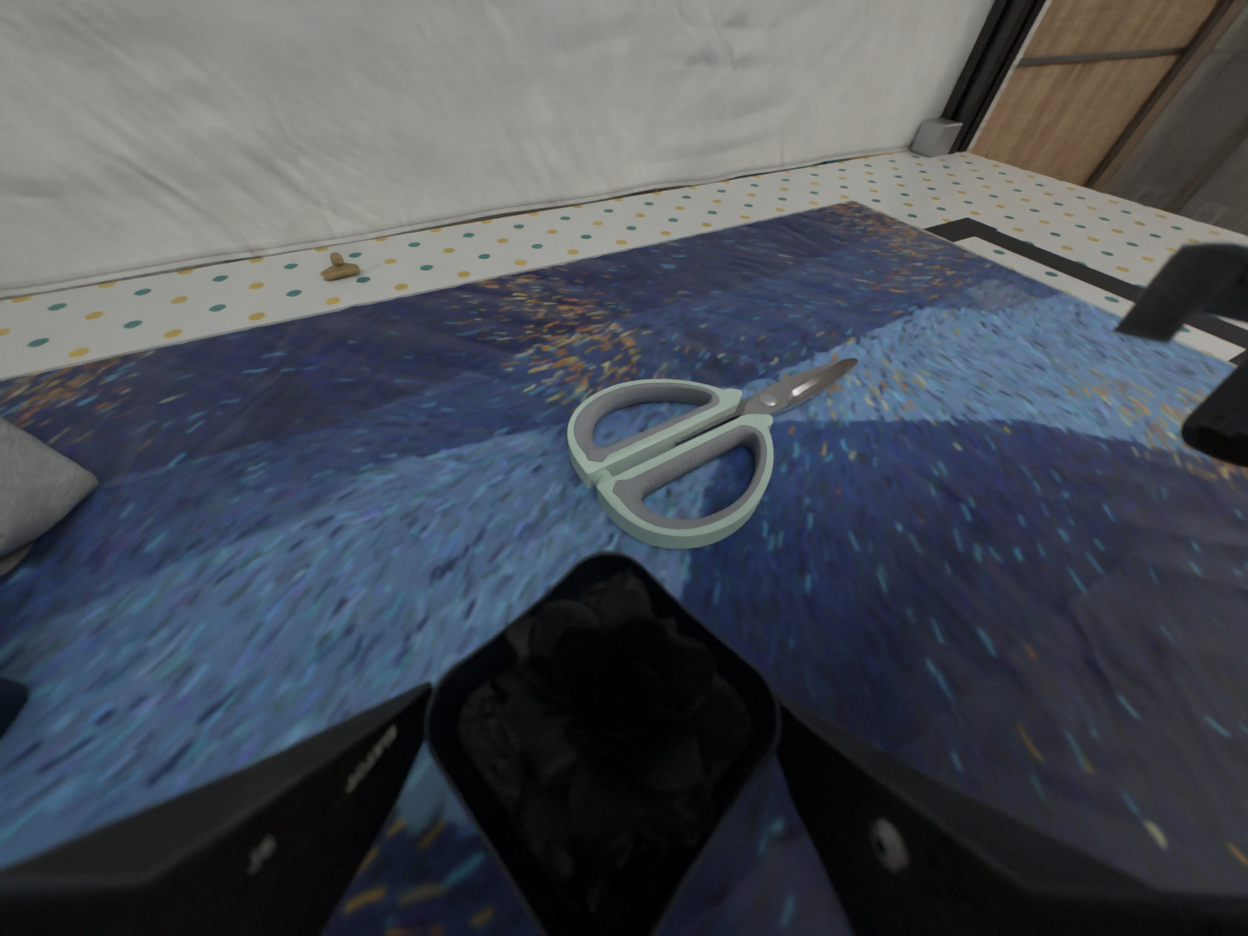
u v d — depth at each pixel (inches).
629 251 15.11
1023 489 8.65
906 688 6.20
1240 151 65.93
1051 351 11.85
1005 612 6.98
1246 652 6.68
